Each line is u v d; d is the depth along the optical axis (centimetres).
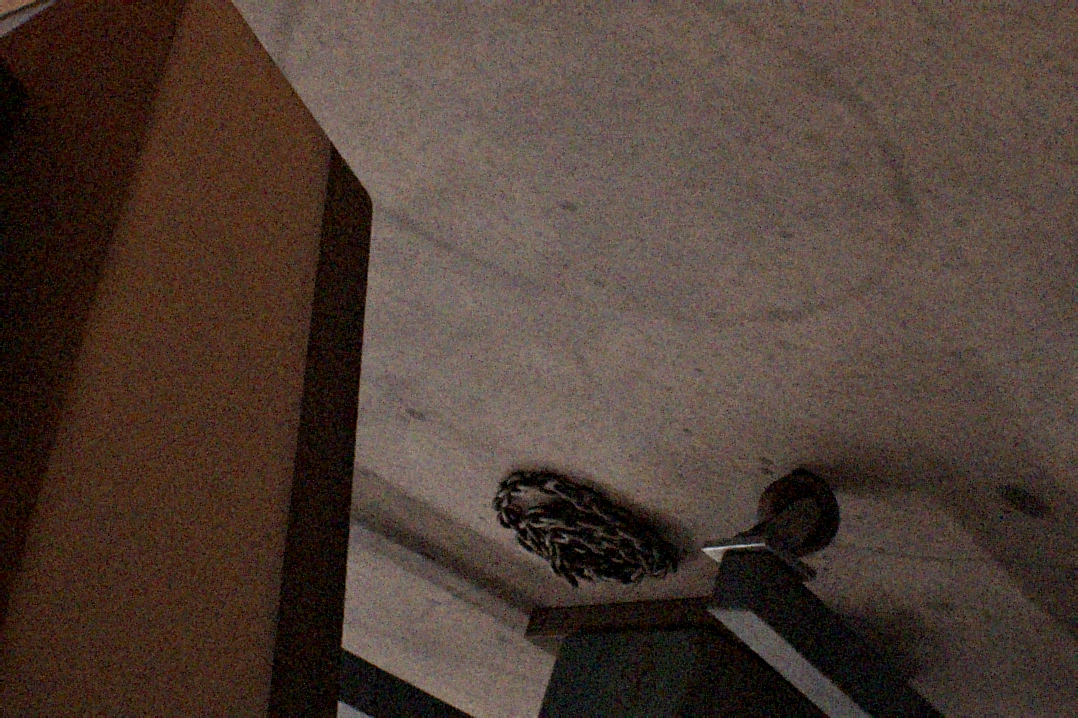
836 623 269.3
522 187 231.4
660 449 274.5
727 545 261.9
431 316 261.7
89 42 5.0
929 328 232.1
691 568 303.1
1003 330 228.2
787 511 264.6
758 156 214.2
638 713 305.0
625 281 241.9
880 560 284.0
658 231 231.2
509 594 330.4
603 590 318.7
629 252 236.5
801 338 241.6
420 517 314.8
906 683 281.3
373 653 371.3
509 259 245.0
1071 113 193.9
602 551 306.7
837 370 245.3
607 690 311.1
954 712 321.6
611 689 310.7
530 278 247.3
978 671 306.1
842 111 203.9
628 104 213.0
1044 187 204.6
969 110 198.0
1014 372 234.7
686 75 206.2
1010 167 203.6
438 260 249.8
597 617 322.3
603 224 233.1
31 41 5.4
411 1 208.5
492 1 204.9
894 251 221.5
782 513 264.3
